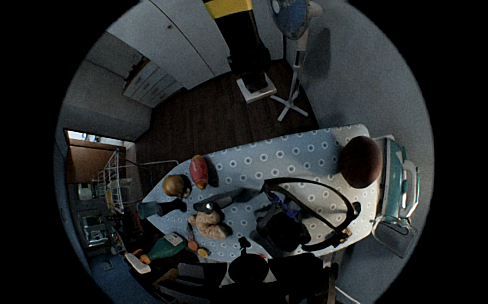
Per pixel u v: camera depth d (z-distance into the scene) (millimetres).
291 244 135
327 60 409
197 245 301
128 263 1219
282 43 790
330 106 638
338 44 229
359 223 183
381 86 143
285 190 236
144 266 133
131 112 1196
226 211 286
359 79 255
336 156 221
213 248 292
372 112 265
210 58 940
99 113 582
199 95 1407
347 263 412
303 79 889
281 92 1116
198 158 274
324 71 509
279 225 164
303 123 1047
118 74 690
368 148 130
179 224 329
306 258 71
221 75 1331
